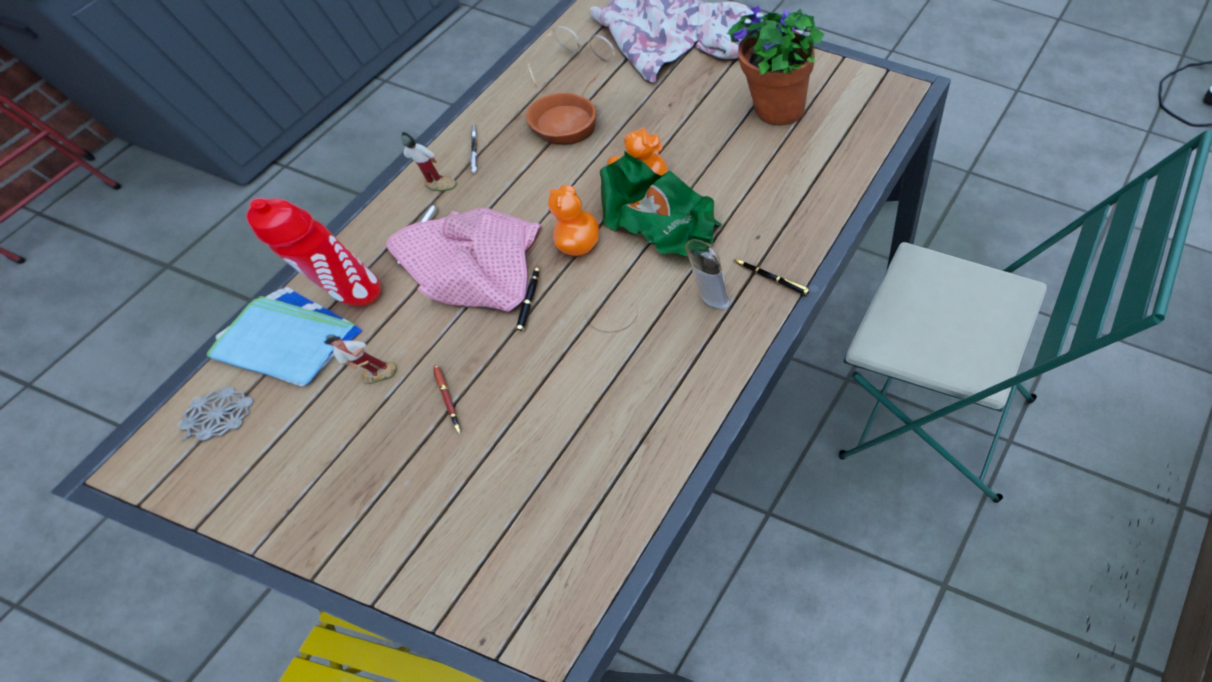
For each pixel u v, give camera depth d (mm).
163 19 1580
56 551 1488
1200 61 2304
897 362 1197
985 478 1650
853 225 1016
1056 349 972
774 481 1624
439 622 765
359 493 817
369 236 972
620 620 770
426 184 1006
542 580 784
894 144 1093
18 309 1730
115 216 1859
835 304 1837
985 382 1188
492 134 1060
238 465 826
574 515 817
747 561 1541
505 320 924
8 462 1565
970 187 2027
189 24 1627
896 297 1253
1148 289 844
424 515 810
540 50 1141
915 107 1123
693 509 833
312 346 881
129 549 1497
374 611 763
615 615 772
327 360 886
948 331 1228
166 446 831
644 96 1108
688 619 1484
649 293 952
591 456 849
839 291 1855
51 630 1422
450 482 828
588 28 1168
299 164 1959
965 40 2295
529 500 833
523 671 745
